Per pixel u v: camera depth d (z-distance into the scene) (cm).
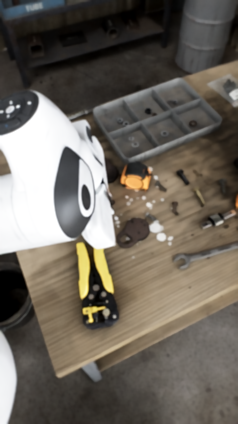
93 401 136.1
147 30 260.0
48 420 132.6
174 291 74.4
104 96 240.5
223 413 133.1
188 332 150.5
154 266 77.7
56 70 257.8
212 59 242.0
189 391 137.6
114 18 270.5
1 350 20.0
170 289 74.6
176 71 255.4
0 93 243.5
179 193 89.1
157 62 261.9
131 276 76.4
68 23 279.9
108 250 80.1
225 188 88.4
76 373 141.9
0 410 18.5
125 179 86.9
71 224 35.9
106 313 68.5
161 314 71.7
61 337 69.4
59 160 36.5
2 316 155.0
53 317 71.6
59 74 255.0
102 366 117.9
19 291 161.4
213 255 79.1
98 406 135.1
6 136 34.5
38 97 36.0
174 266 77.6
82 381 140.2
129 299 73.5
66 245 81.0
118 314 69.8
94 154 47.7
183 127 99.5
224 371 141.5
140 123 99.8
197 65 245.8
